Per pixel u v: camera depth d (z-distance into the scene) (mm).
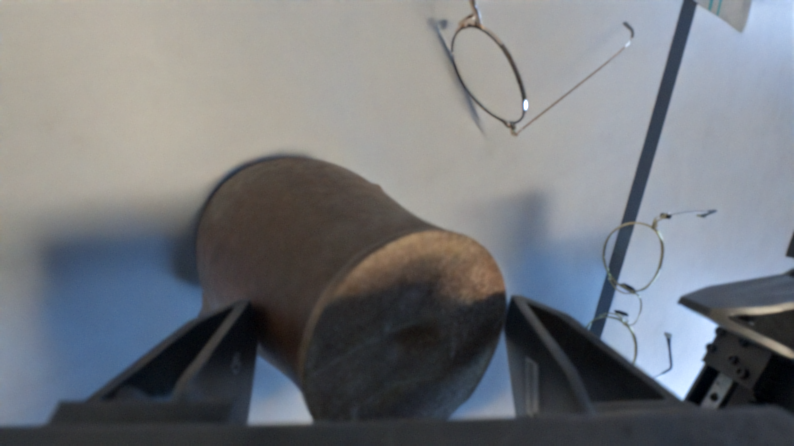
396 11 194
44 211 143
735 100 398
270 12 166
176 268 171
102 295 159
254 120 173
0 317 144
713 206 428
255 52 167
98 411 57
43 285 148
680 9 314
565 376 86
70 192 146
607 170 313
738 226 478
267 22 166
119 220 156
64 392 160
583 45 266
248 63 167
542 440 51
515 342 118
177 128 159
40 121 137
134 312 166
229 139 170
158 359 99
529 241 285
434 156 226
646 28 297
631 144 322
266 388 206
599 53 276
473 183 245
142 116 152
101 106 145
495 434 52
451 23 211
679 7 313
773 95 444
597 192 313
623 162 322
